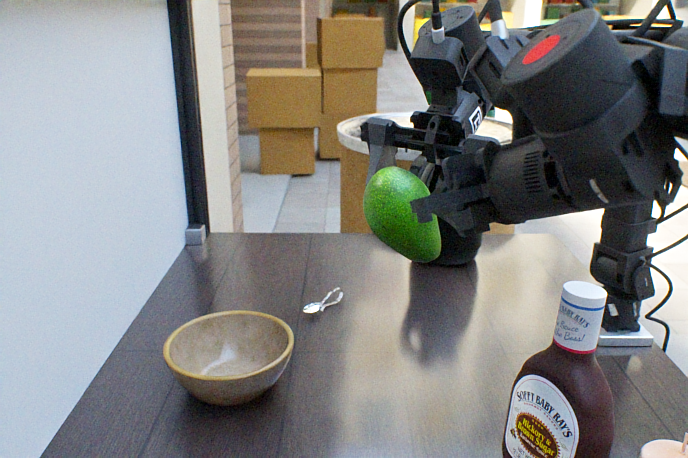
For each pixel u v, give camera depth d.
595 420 0.555
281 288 1.090
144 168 1.025
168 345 0.776
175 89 1.209
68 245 0.745
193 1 1.600
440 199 0.393
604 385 0.568
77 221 0.769
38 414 0.673
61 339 0.727
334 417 0.746
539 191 0.377
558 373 0.573
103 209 0.852
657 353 0.887
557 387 0.575
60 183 0.723
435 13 0.520
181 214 1.258
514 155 0.397
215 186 1.885
